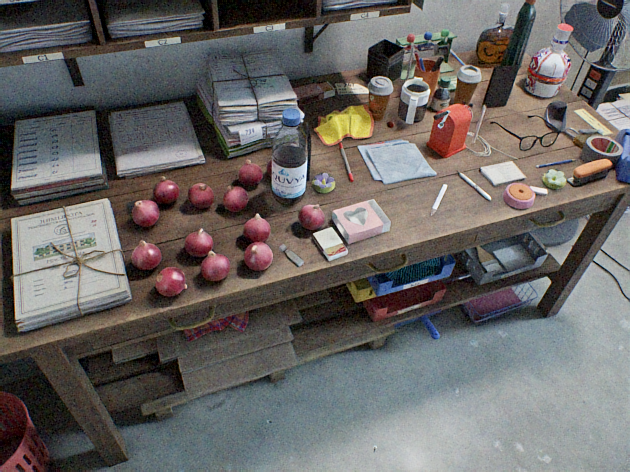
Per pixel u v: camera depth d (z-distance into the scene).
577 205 1.483
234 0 1.371
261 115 1.465
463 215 1.395
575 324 2.101
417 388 1.882
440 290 1.815
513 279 1.955
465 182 1.484
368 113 1.639
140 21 1.202
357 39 1.804
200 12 1.240
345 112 1.643
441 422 1.802
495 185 1.473
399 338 2.017
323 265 1.256
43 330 1.101
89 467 1.646
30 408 1.762
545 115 1.710
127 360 1.652
